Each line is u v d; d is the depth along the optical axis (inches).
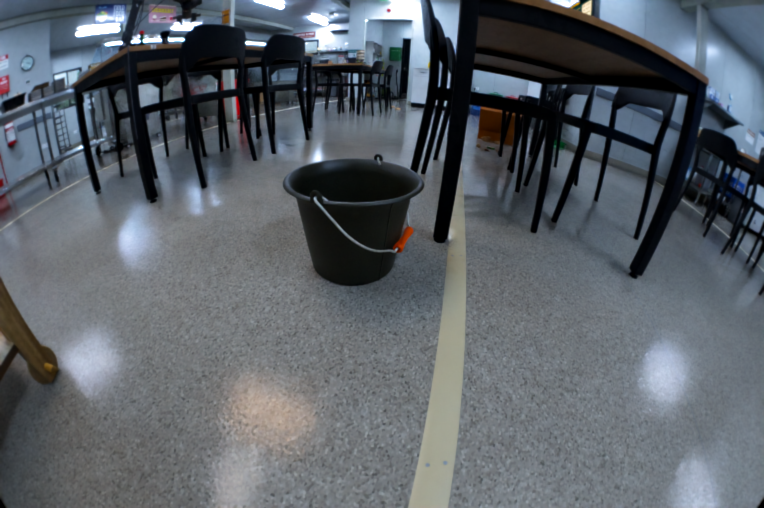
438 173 58.09
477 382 18.01
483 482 11.85
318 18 268.68
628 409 14.21
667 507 6.35
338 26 292.47
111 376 14.06
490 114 93.83
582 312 23.96
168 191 45.64
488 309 24.47
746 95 49.38
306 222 23.61
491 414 15.78
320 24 301.43
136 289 22.69
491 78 207.17
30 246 25.68
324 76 338.91
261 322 21.67
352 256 23.93
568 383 17.26
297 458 12.88
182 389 15.18
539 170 71.42
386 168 29.24
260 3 186.99
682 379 14.94
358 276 25.60
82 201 42.62
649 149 32.56
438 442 14.22
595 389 16.40
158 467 10.02
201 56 36.42
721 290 26.02
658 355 18.02
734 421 8.48
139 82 51.91
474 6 19.41
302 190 26.58
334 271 25.39
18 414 6.62
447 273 28.77
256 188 46.53
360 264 24.66
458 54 22.45
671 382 15.08
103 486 7.16
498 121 95.38
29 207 41.01
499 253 32.68
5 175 56.36
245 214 37.89
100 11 73.48
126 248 28.62
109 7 78.02
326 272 26.01
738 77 47.89
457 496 11.26
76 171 69.80
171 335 18.94
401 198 21.08
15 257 22.19
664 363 17.06
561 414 15.12
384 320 22.98
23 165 69.16
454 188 29.82
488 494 11.17
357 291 25.85
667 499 6.86
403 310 24.08
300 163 59.82
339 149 71.84
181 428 12.77
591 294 26.36
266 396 16.14
